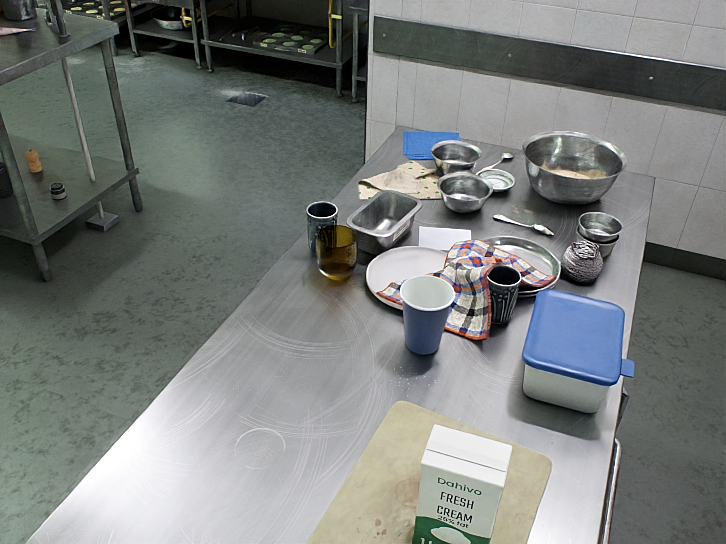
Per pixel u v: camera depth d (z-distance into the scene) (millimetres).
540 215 1534
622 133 2700
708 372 2434
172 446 999
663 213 2816
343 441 1014
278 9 4837
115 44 4744
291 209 3233
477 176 1571
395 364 1146
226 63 4724
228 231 3071
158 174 3466
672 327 2624
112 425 2174
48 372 2351
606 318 1118
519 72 2715
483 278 1194
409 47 2836
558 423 1052
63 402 2245
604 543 1050
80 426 2168
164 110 4083
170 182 3405
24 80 4393
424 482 786
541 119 2797
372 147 3187
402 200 1466
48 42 2490
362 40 4519
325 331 1207
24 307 2620
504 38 2665
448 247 1423
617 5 2456
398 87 2967
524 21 2611
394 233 1381
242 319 1226
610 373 1017
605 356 1046
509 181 1627
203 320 2586
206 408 1058
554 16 2559
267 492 941
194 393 1082
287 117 4049
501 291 1179
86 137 3774
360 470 957
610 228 1429
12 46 2448
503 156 1734
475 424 1047
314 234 1355
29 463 2051
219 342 1177
